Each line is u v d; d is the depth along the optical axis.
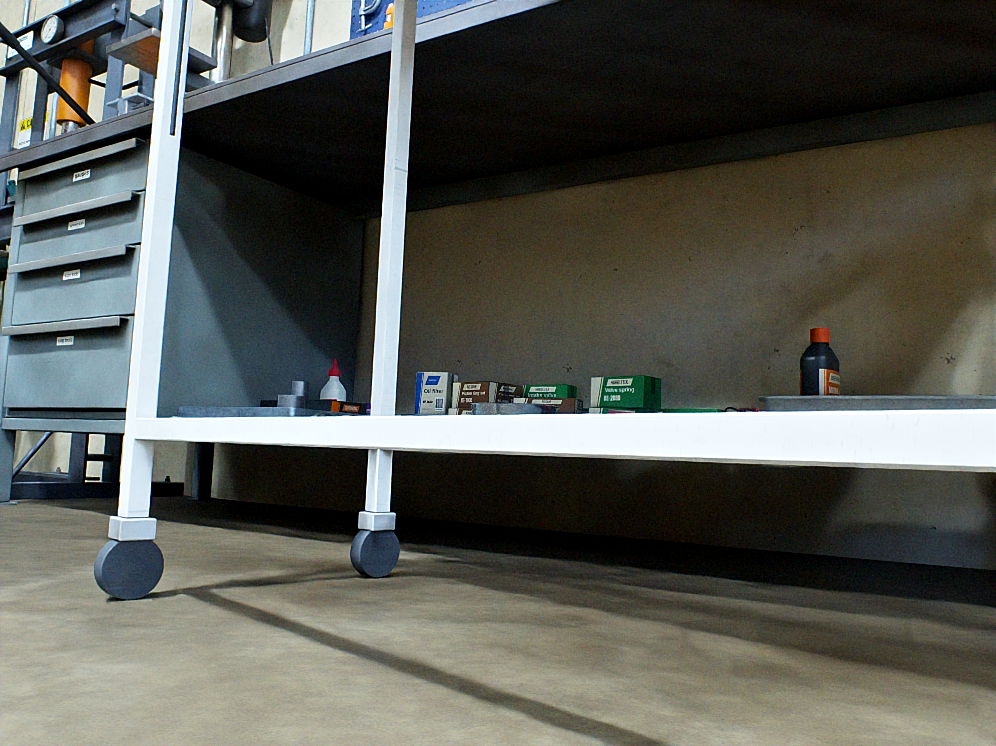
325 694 0.585
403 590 1.041
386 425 0.575
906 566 1.499
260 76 1.555
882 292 1.639
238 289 1.982
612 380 1.690
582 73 1.504
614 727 0.538
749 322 1.777
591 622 0.884
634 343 1.916
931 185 1.611
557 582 1.159
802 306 1.720
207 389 1.899
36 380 1.943
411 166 2.034
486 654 0.723
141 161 1.808
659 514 1.838
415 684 0.620
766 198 1.786
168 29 0.957
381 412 1.148
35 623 0.762
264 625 0.802
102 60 2.752
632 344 1.918
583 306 1.998
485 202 2.190
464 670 0.667
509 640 0.782
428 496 2.185
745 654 0.759
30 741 0.465
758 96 1.566
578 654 0.737
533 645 0.765
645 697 0.609
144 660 0.652
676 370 1.854
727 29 1.328
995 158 1.555
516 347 2.088
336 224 2.279
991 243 1.544
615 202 1.983
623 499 1.888
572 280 2.023
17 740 0.465
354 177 2.133
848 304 1.671
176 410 1.826
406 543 1.576
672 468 1.834
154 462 2.826
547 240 2.074
